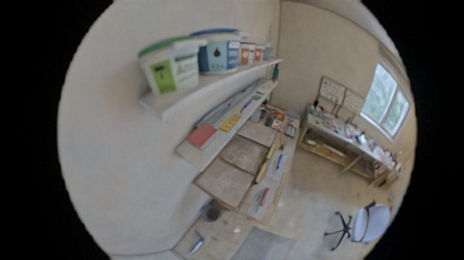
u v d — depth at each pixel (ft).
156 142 1.222
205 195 3.343
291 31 3.336
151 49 0.402
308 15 2.191
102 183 0.453
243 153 2.898
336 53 2.733
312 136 5.653
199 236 2.790
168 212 1.752
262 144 3.077
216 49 0.848
